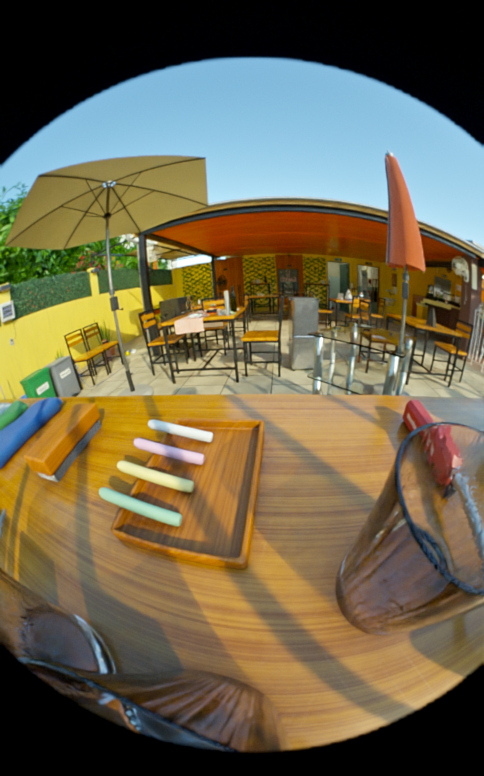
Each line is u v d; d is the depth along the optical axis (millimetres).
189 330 2170
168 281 7320
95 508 148
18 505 125
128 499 136
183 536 131
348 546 119
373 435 217
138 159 650
